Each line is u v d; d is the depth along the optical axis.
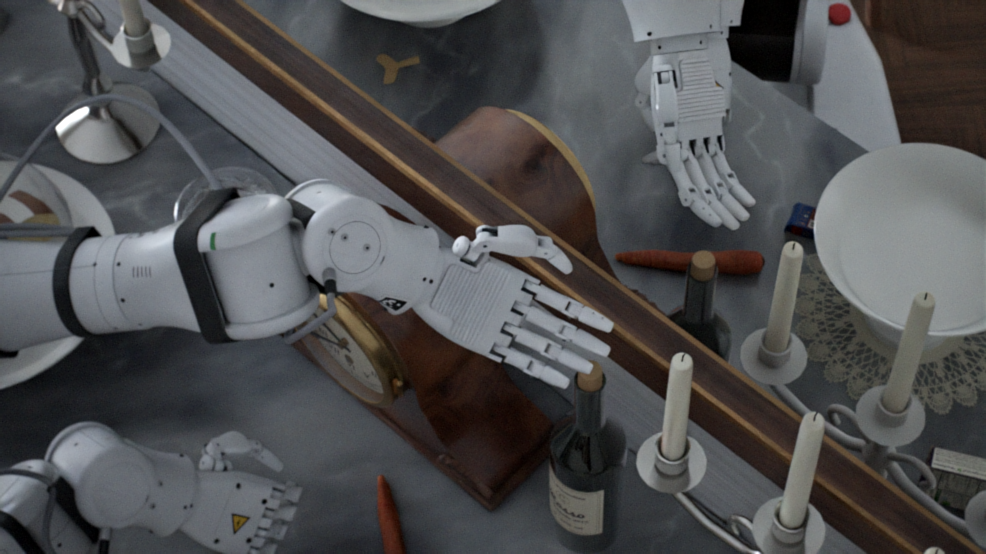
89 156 2.136
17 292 1.475
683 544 1.870
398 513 1.882
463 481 1.863
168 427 1.933
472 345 1.538
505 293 1.547
